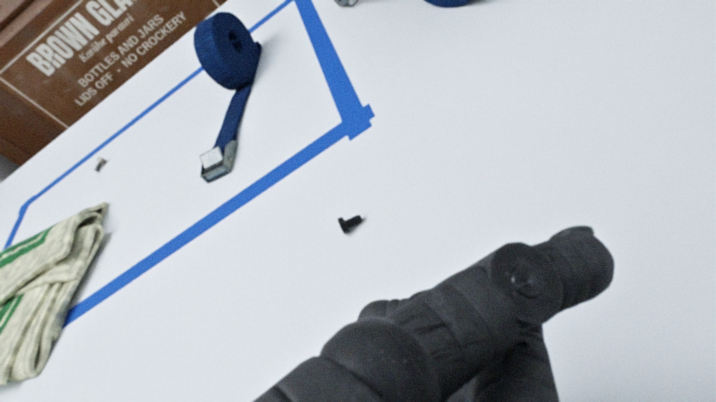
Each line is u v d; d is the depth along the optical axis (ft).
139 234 1.453
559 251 0.335
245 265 1.077
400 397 0.246
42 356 1.303
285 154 1.261
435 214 0.861
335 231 0.980
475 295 0.292
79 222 1.568
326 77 1.383
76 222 1.532
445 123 0.989
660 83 0.764
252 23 2.021
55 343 1.343
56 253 1.446
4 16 3.025
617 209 0.682
